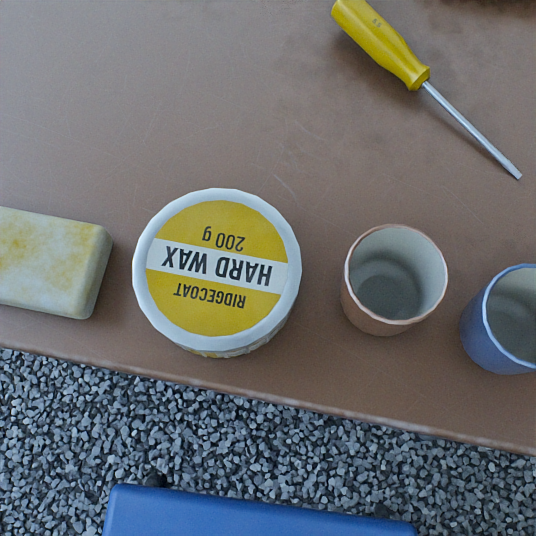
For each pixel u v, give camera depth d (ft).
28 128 1.583
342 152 1.565
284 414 3.595
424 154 1.564
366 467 3.508
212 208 1.355
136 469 3.503
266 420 3.601
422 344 1.411
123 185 1.534
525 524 3.416
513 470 3.507
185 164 1.553
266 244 1.329
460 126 1.590
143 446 3.553
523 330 1.393
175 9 1.702
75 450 3.529
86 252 1.374
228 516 2.037
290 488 3.471
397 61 1.552
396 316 1.404
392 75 1.637
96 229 1.394
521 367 1.183
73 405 3.624
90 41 1.667
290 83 1.628
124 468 3.515
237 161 1.556
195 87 1.623
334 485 3.474
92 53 1.655
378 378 1.387
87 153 1.561
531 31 1.683
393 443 3.554
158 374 1.390
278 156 1.561
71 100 1.609
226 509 2.045
